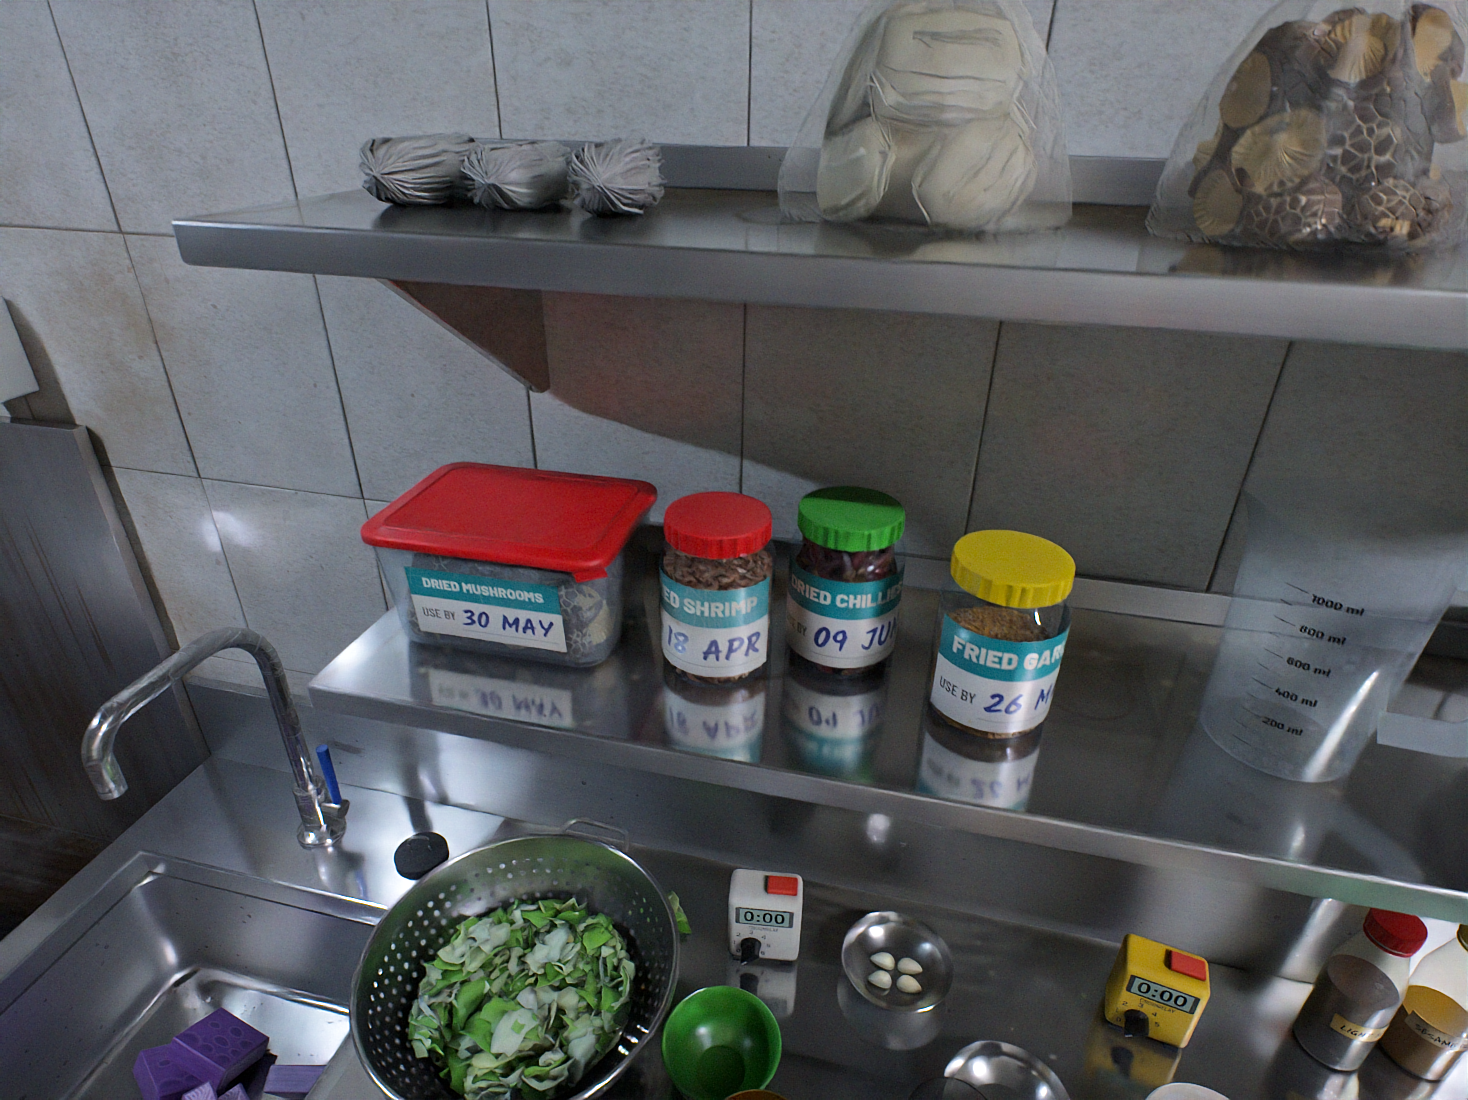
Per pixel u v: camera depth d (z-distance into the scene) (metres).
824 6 0.570
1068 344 0.635
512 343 0.672
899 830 0.881
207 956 1.036
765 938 0.835
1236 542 0.675
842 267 0.389
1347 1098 0.746
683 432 0.746
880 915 0.874
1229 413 0.631
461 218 0.477
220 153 0.725
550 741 0.583
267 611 0.982
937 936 0.852
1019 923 0.900
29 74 0.733
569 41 0.618
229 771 1.081
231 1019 0.955
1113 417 0.652
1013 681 0.539
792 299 0.401
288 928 0.967
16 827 1.291
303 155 0.708
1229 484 0.655
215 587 0.984
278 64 0.677
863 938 0.864
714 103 0.615
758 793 0.904
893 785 0.535
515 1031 0.691
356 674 0.628
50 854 1.247
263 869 0.948
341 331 0.780
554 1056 0.692
